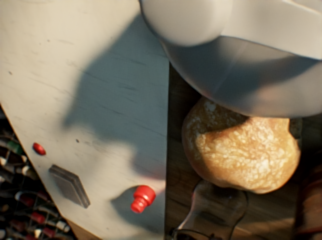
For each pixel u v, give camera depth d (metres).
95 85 0.280
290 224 0.284
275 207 0.278
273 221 0.295
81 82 0.289
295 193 0.250
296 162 0.186
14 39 0.298
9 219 0.862
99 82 0.274
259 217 0.303
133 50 0.225
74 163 0.440
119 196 0.438
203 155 0.189
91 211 0.567
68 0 0.223
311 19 0.070
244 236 0.346
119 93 0.270
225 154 0.176
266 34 0.080
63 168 0.480
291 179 0.241
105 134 0.333
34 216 0.951
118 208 0.476
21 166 0.863
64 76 0.297
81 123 0.345
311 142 0.205
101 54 0.246
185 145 0.212
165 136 0.279
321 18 0.069
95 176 0.432
